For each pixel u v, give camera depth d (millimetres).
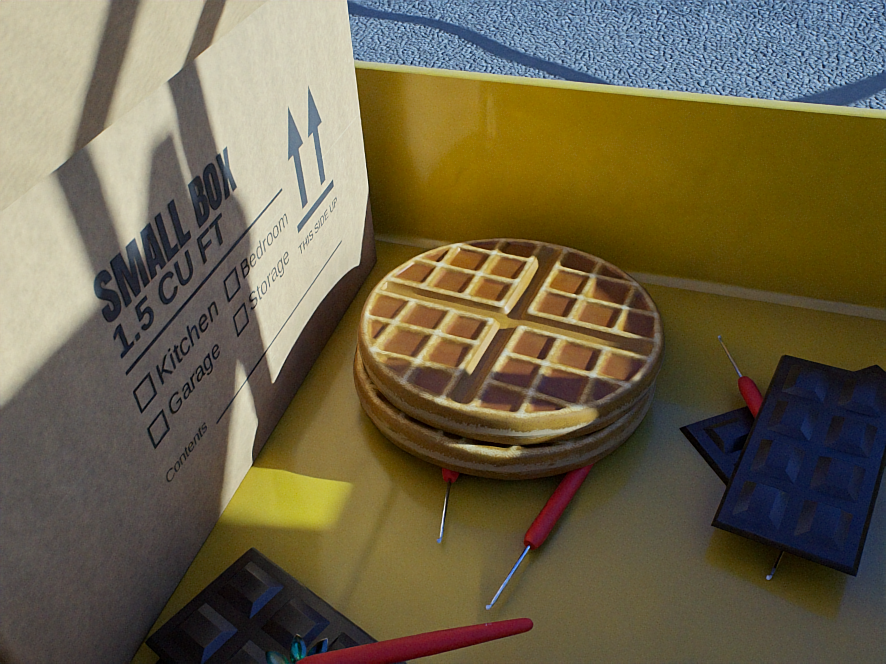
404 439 454
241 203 416
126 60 285
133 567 376
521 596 404
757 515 406
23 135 248
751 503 411
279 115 439
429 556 423
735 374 511
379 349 474
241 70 397
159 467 383
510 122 558
